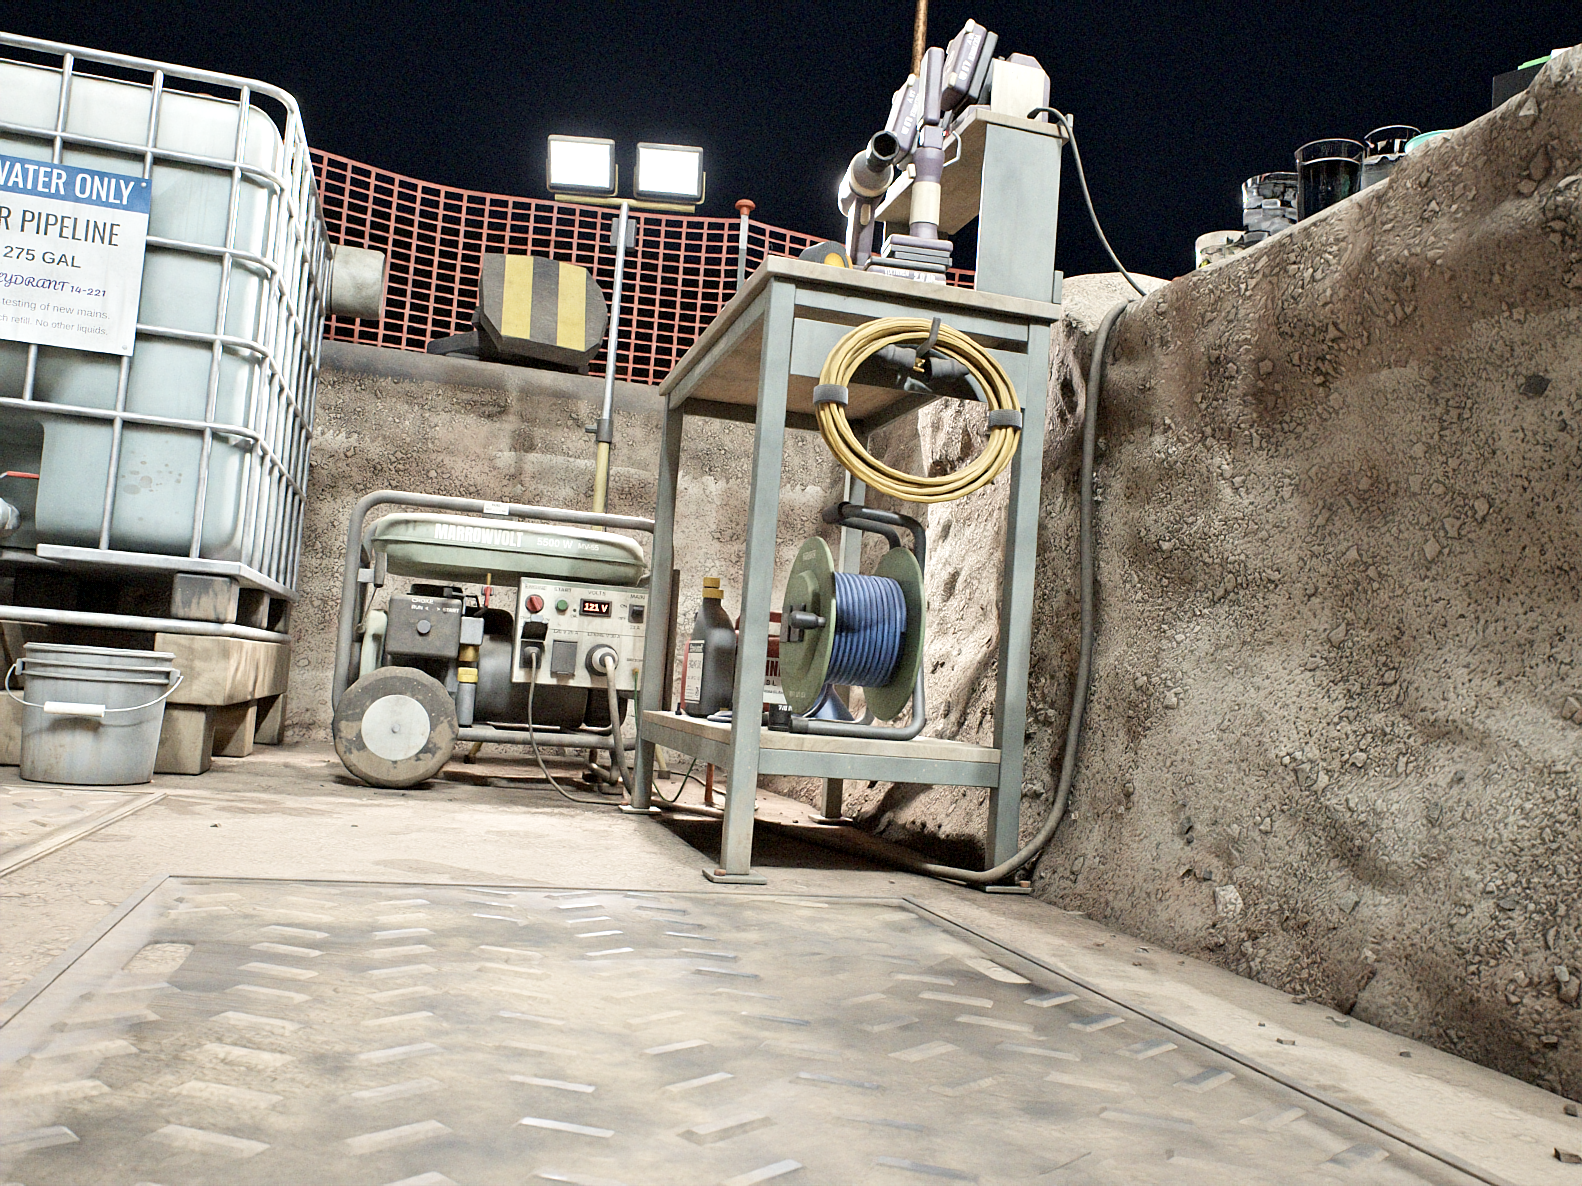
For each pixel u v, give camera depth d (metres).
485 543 2.748
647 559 4.448
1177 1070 0.951
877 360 1.807
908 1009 1.073
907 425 3.848
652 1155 0.700
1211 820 1.508
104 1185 0.607
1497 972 1.060
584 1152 0.696
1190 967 1.378
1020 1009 1.104
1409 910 1.175
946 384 1.834
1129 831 1.649
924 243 1.853
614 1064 0.858
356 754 2.553
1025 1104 0.841
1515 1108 0.939
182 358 2.576
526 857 1.799
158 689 2.337
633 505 4.526
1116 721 1.735
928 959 1.286
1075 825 1.782
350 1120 0.717
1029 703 2.002
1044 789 1.894
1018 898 1.781
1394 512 1.353
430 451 4.408
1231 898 1.424
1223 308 1.605
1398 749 1.274
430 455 4.402
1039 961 1.306
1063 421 2.039
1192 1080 0.915
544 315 4.696
